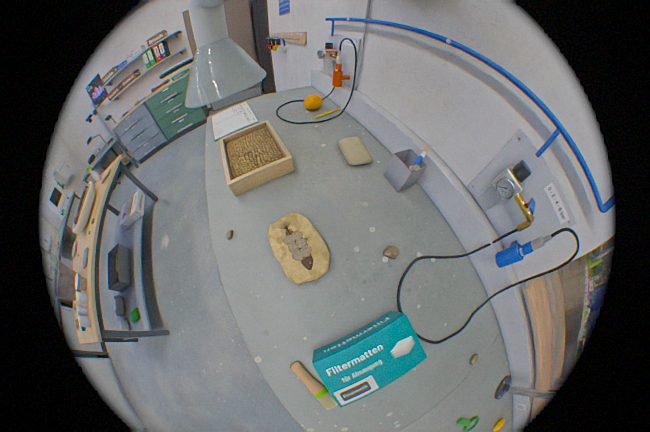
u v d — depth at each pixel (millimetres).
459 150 359
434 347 292
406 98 430
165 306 927
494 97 185
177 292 1008
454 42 159
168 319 880
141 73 774
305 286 361
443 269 387
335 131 609
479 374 223
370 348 240
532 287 193
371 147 577
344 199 467
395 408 216
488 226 330
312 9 429
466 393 198
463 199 367
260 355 280
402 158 475
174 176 1560
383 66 419
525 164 172
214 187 469
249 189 464
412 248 412
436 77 292
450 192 402
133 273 802
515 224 252
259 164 466
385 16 251
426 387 238
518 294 239
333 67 631
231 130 598
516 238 255
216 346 870
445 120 352
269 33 1017
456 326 313
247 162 471
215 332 922
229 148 497
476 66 174
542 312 152
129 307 653
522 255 203
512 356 200
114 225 1170
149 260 1082
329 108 698
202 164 1641
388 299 353
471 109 262
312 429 187
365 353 235
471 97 242
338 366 223
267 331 308
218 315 988
